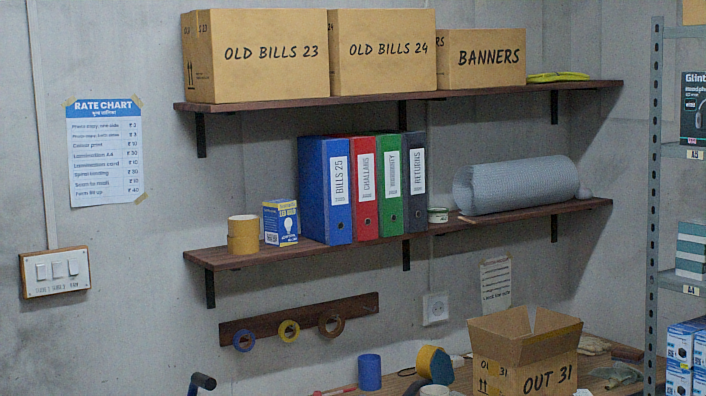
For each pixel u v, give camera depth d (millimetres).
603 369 2889
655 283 2504
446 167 2997
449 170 3005
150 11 2383
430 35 2594
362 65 2480
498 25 3047
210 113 2391
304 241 2591
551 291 3340
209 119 2512
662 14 2897
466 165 3043
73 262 2310
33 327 2313
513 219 2892
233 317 2626
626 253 3138
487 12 3014
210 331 2591
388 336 2947
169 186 2470
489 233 3137
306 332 2771
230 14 2253
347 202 2521
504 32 2749
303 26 2361
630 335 3166
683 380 2495
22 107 2235
